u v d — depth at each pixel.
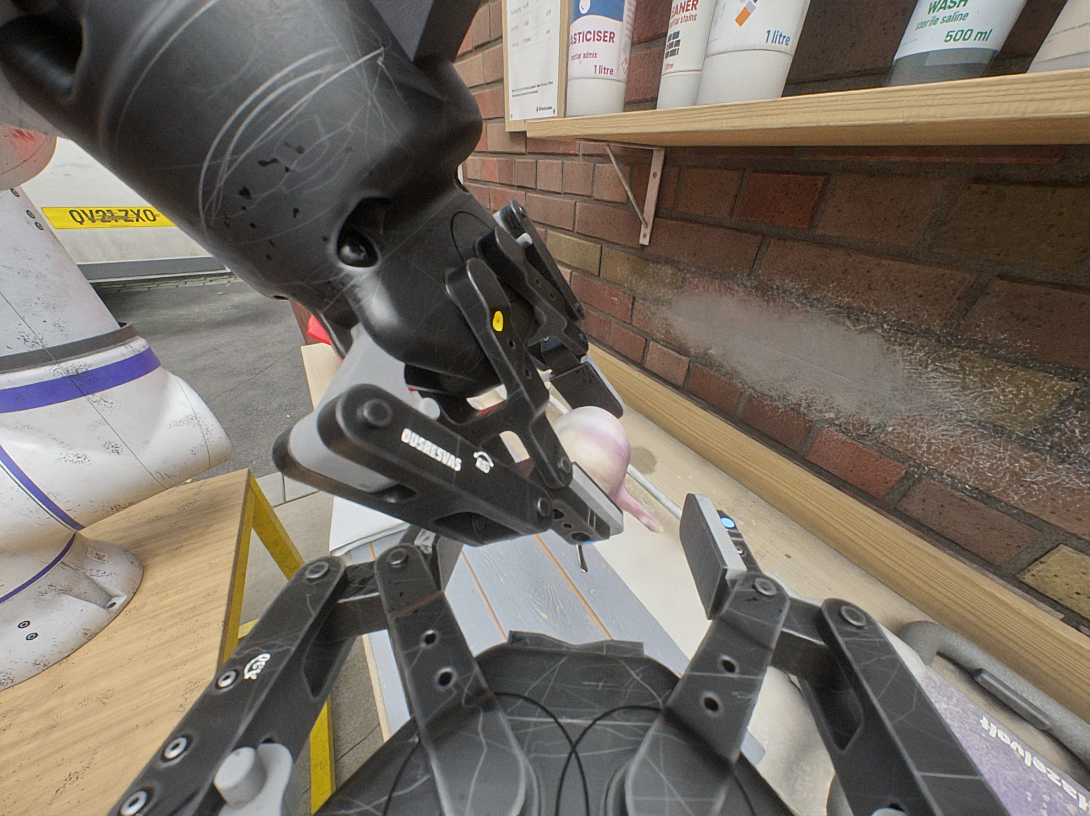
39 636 0.449
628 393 0.781
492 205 1.120
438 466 0.070
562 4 0.662
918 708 0.070
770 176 0.477
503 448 0.119
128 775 0.386
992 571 0.412
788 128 0.286
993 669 0.367
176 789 0.056
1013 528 0.386
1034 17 0.294
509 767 0.054
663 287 0.672
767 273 0.516
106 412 0.449
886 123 0.241
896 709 0.070
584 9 0.439
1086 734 0.327
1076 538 0.355
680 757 0.056
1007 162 0.325
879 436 0.463
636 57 0.588
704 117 0.334
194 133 0.059
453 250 0.102
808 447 0.541
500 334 0.096
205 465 0.552
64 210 1.994
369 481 0.069
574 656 0.078
